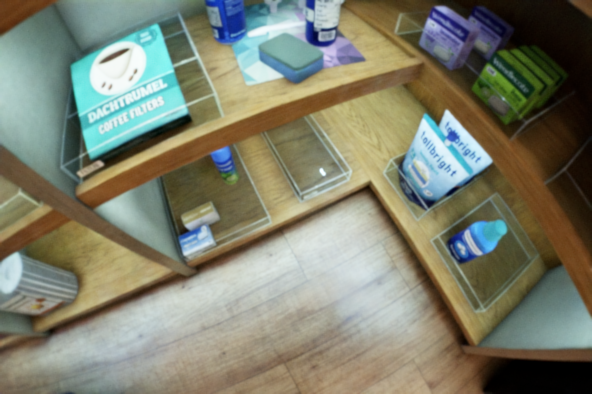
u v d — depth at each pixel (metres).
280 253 0.785
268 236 0.809
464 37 0.350
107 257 0.668
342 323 0.692
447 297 0.630
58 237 0.688
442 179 0.600
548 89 0.309
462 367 0.615
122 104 0.299
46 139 0.251
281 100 0.352
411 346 0.656
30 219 0.266
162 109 0.310
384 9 0.522
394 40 0.441
